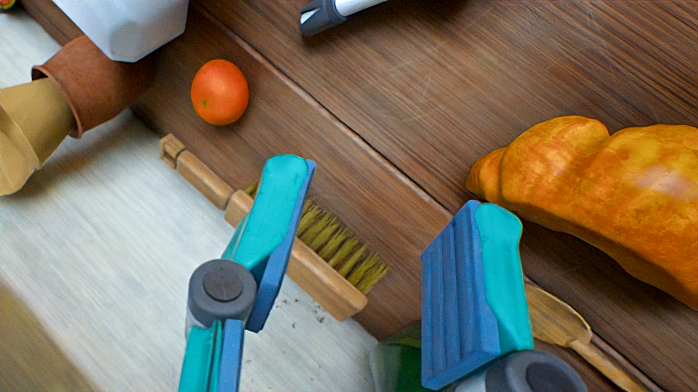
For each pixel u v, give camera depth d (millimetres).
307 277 364
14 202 466
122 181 490
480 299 89
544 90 207
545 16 189
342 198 357
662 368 253
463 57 224
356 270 379
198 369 85
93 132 509
